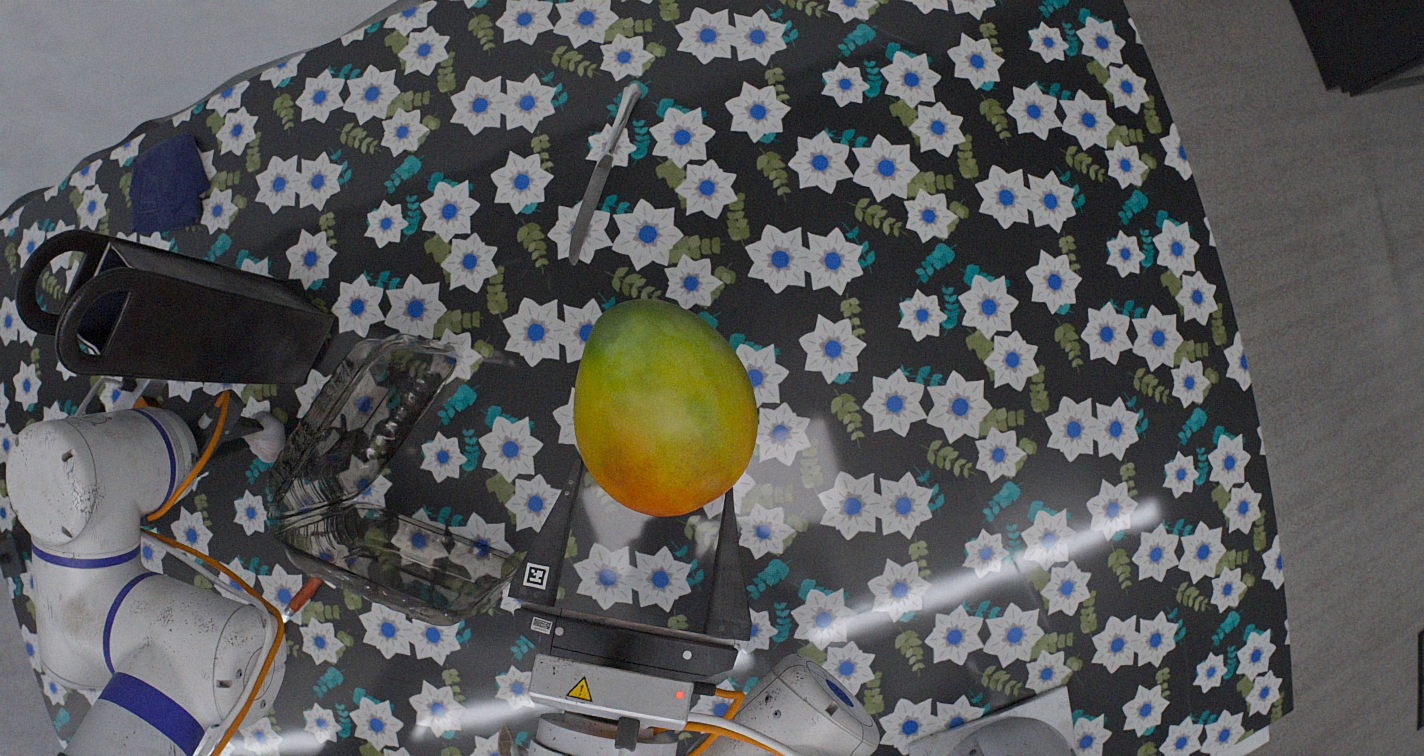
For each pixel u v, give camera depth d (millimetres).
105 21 589
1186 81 1557
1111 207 798
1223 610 779
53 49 576
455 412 796
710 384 429
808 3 810
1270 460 1521
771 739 400
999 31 807
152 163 774
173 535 793
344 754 782
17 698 1521
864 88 805
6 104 611
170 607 440
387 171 807
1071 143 801
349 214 805
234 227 806
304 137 810
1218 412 788
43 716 1519
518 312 799
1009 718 767
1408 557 1504
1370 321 1531
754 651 784
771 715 465
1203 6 1565
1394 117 1551
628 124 806
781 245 799
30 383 802
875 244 799
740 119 805
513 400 796
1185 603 780
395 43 813
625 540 789
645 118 806
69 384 802
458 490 793
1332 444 1520
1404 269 1535
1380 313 1531
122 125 791
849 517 788
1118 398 790
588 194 799
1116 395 790
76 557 425
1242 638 777
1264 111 1553
